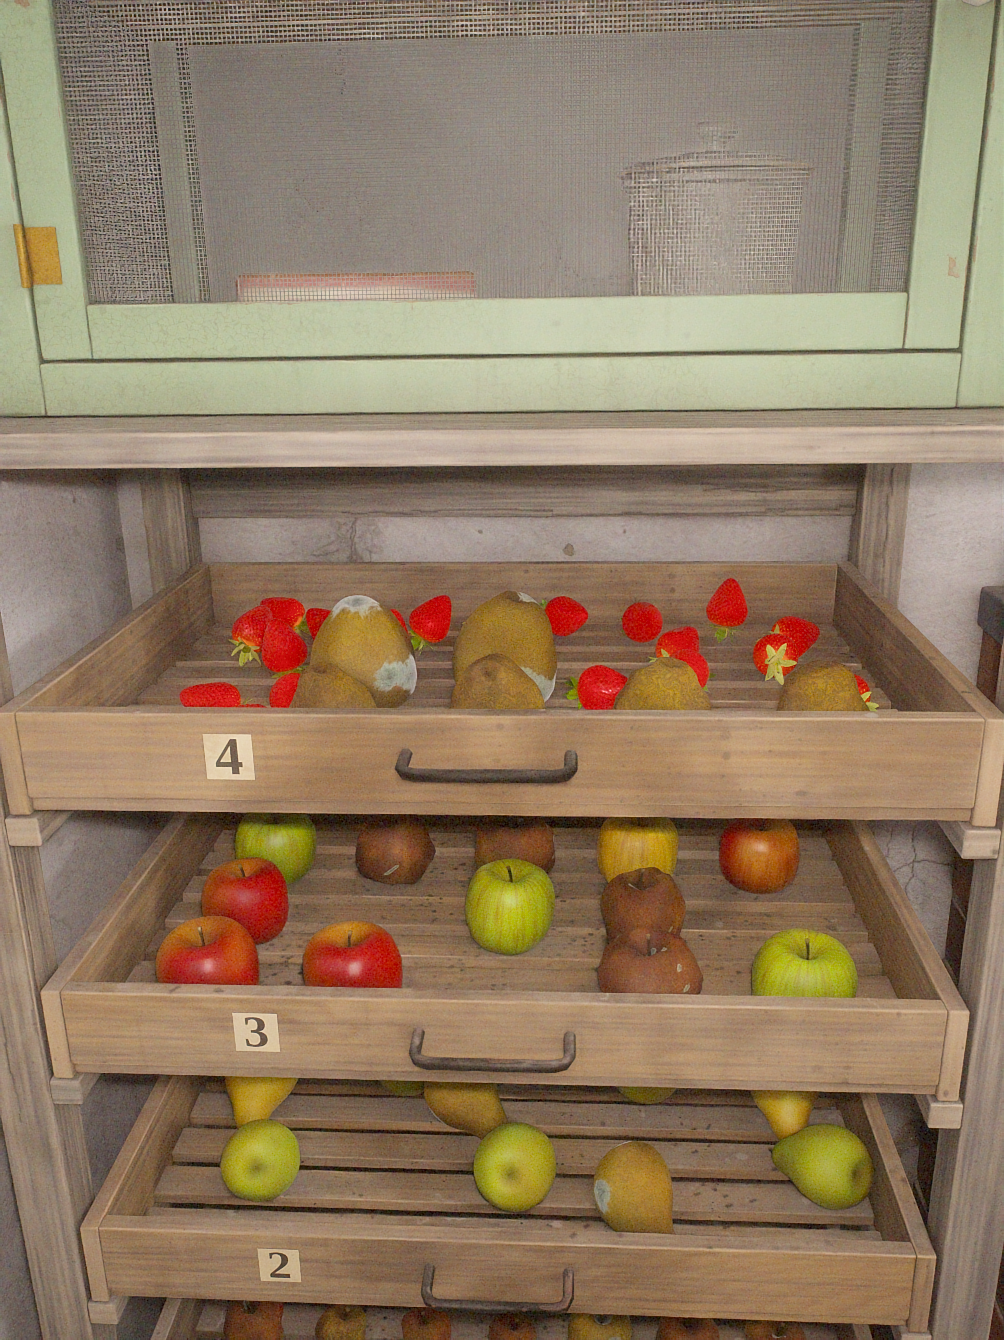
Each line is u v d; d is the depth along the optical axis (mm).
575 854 1076
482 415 691
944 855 1178
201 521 1110
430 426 640
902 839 1175
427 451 627
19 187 671
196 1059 778
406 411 700
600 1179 883
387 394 697
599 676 830
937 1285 808
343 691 749
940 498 1064
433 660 978
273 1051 772
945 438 609
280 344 691
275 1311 1027
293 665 897
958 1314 810
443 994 758
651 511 1059
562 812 707
